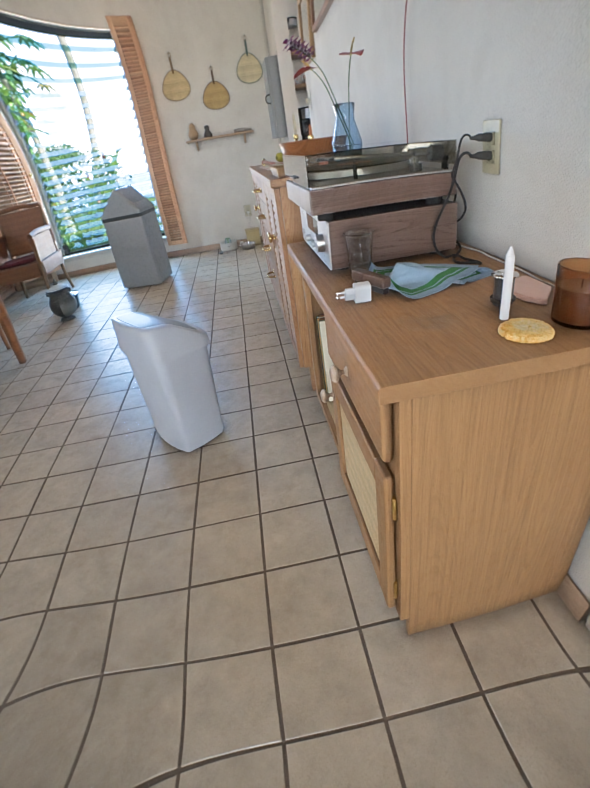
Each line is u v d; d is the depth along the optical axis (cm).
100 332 289.0
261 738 76.4
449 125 103.6
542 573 87.4
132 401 198.2
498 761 70.1
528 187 79.9
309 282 101.2
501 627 88.5
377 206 104.9
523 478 70.1
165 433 159.5
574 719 73.9
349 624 94.9
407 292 83.3
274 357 218.8
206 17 370.4
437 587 82.7
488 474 68.2
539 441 66.2
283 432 160.8
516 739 72.0
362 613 96.8
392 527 74.6
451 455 64.7
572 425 65.6
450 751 71.3
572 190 68.5
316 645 91.7
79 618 103.4
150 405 156.5
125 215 343.7
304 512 125.1
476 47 86.5
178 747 76.8
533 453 67.4
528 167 78.3
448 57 96.6
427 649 87.4
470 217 105.3
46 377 236.7
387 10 124.9
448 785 68.4
